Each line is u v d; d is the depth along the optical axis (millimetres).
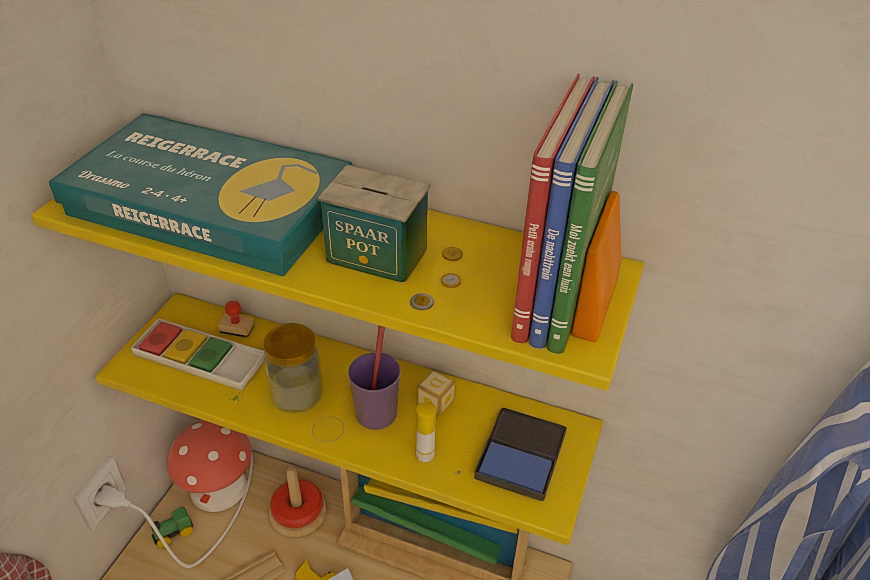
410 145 922
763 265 851
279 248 831
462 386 1133
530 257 720
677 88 763
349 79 895
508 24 785
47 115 943
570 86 751
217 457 1314
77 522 1204
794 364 918
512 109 843
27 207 950
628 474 1149
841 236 797
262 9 879
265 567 1305
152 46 971
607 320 824
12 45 870
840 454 854
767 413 980
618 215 809
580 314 781
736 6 698
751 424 1001
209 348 1151
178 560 1275
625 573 1310
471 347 802
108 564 1314
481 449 1049
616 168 842
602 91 751
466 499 989
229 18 903
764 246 836
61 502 1155
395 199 826
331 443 1050
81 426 1154
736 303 894
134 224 901
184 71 977
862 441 837
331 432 1064
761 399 969
